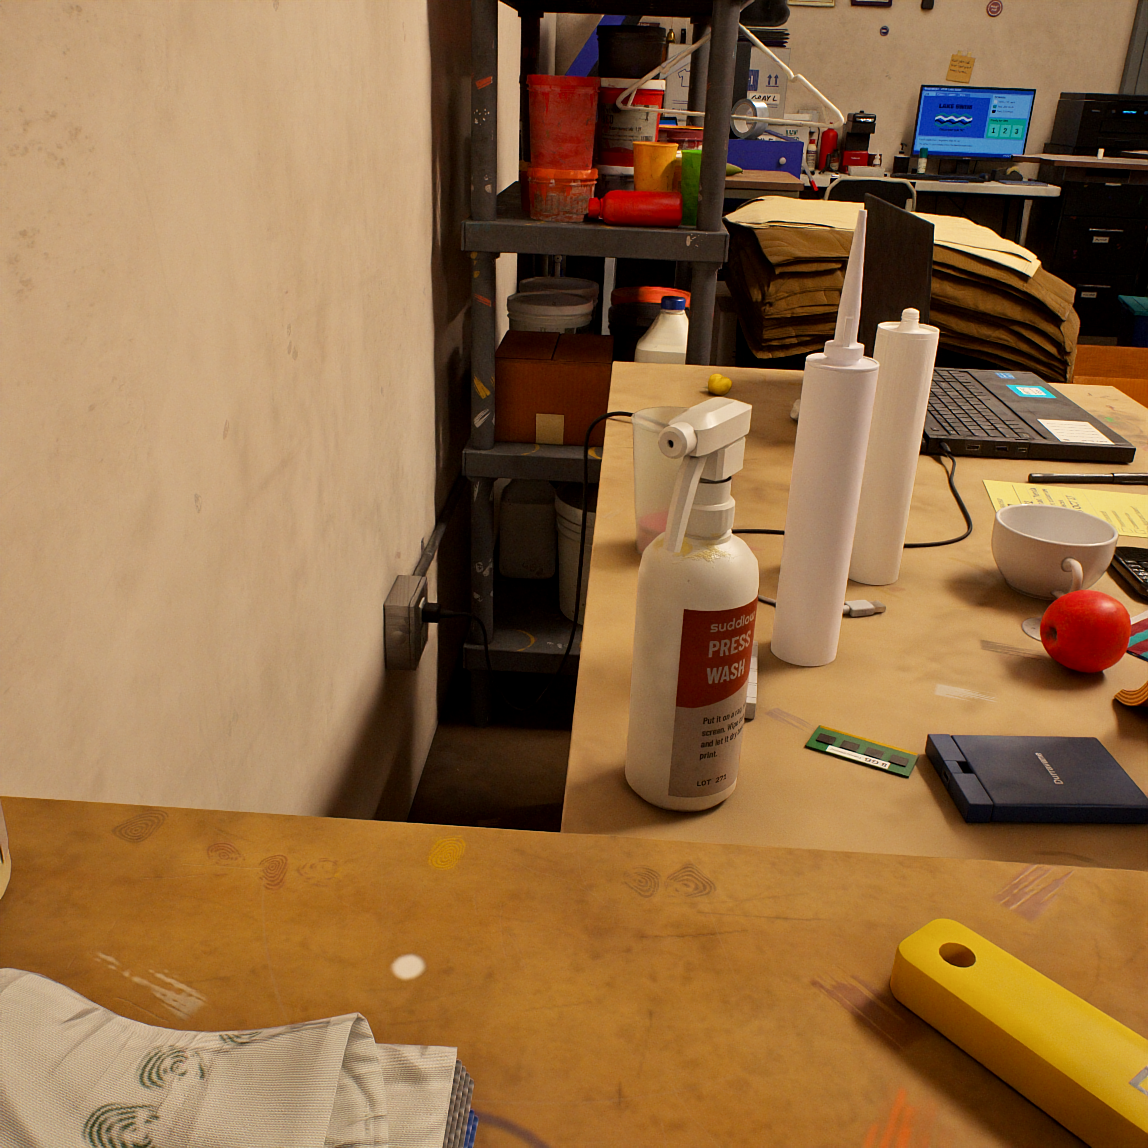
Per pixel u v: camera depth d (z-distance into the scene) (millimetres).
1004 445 1333
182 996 308
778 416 1477
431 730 2080
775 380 1658
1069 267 5813
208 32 832
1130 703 789
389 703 1666
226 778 965
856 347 757
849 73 5941
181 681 851
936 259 2174
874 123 5730
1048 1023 288
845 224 2299
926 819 668
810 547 803
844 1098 285
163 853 363
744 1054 297
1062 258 5798
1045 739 727
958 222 2476
